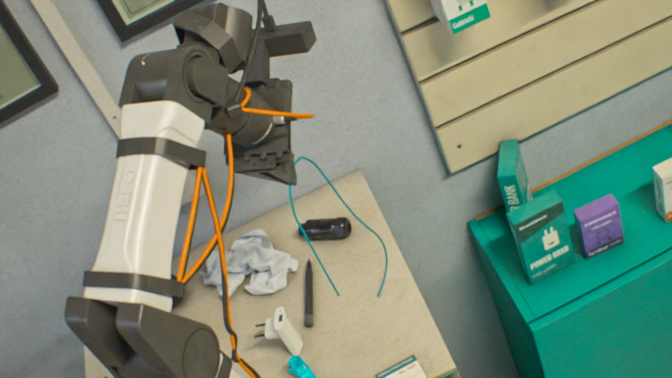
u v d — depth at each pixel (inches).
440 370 41.93
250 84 35.46
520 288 54.97
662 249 52.57
